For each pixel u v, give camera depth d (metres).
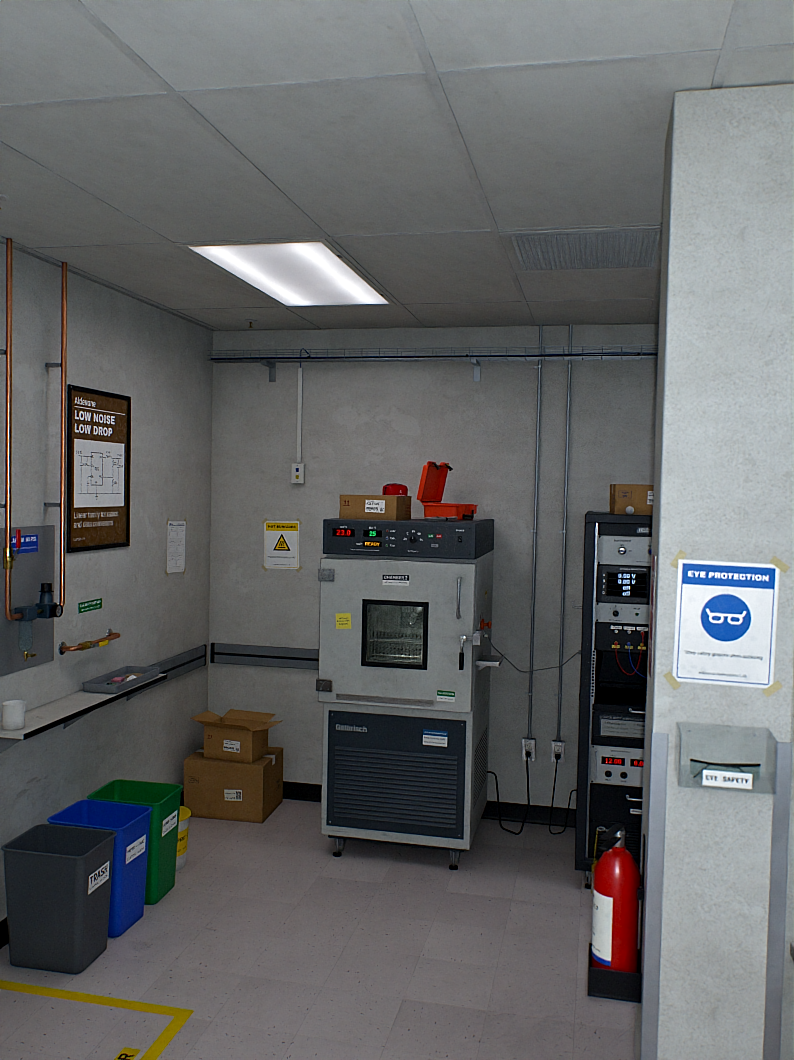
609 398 4.919
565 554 4.985
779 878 2.052
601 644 4.225
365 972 3.483
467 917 3.949
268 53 1.917
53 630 3.894
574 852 4.687
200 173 2.667
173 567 4.986
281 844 4.707
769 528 2.031
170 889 4.141
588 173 2.596
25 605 3.698
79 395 4.036
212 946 3.654
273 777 5.159
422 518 4.820
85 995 3.285
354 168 2.597
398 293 4.253
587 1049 3.032
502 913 3.994
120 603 4.446
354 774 4.505
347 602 4.409
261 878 4.295
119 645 4.449
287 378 5.309
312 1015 3.193
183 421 5.053
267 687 5.404
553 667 4.557
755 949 2.070
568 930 3.852
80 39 1.874
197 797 5.053
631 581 4.184
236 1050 2.986
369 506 4.492
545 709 5.054
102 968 3.470
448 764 4.408
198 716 5.191
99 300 4.179
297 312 4.774
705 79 1.992
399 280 3.986
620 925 2.228
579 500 4.973
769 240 2.010
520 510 5.044
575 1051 3.020
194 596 5.259
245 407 5.371
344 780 4.524
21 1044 2.992
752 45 1.836
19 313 3.613
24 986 3.335
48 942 3.428
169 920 3.863
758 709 2.050
